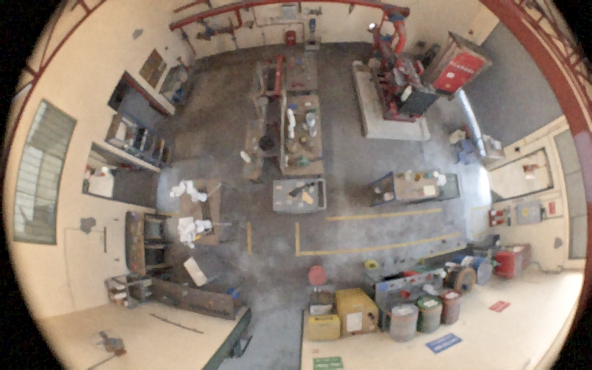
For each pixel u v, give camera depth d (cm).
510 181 357.6
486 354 67.5
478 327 119.7
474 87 364.3
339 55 444.6
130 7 130.6
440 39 365.8
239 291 291.2
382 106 372.6
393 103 325.8
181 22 285.2
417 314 168.5
